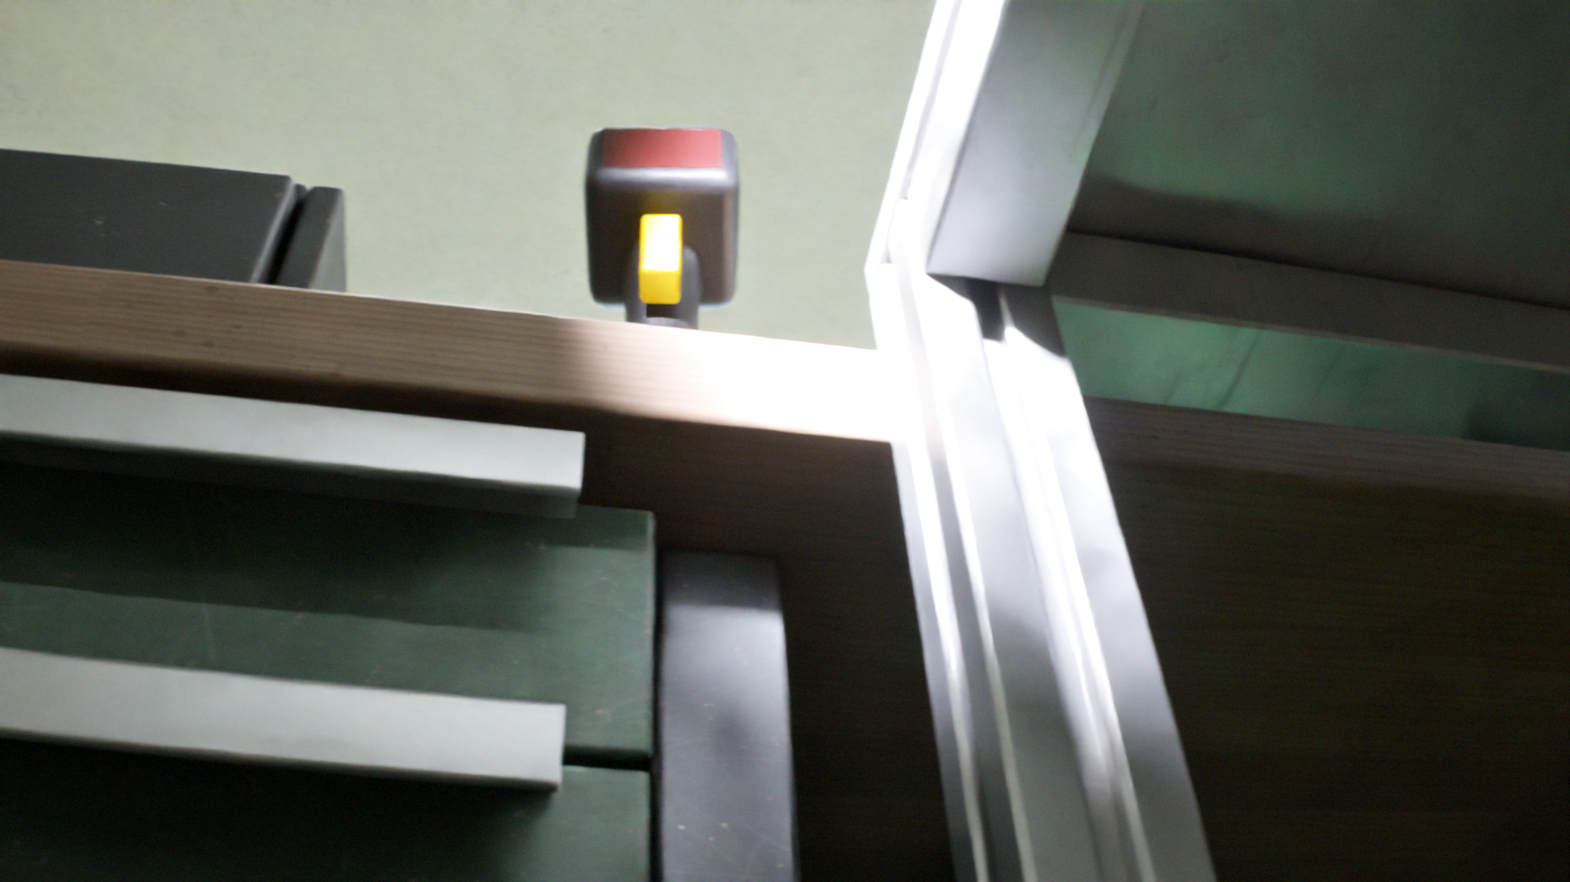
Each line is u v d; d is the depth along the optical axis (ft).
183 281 1.308
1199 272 1.331
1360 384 1.344
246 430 1.188
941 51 1.209
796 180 8.361
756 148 8.187
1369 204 1.337
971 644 0.963
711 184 1.849
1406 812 1.927
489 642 1.211
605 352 1.344
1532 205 1.341
